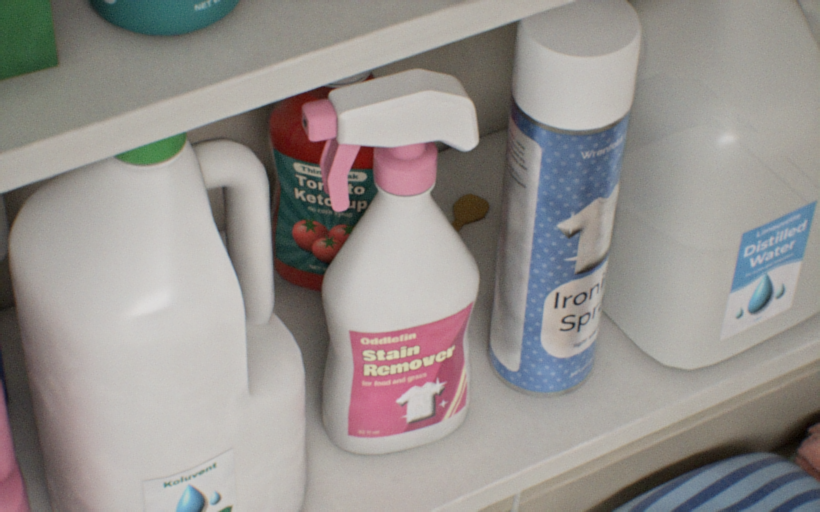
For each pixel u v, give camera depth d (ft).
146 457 3.095
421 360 3.469
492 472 3.602
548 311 3.572
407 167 3.168
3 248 3.364
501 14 2.760
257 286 3.259
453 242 3.346
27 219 3.013
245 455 3.230
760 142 3.410
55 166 2.501
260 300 3.286
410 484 3.575
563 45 3.166
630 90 3.266
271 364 3.245
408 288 3.327
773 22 3.447
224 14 2.648
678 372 3.802
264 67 2.590
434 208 3.290
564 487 5.384
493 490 3.593
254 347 3.264
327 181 3.200
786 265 3.710
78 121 2.496
